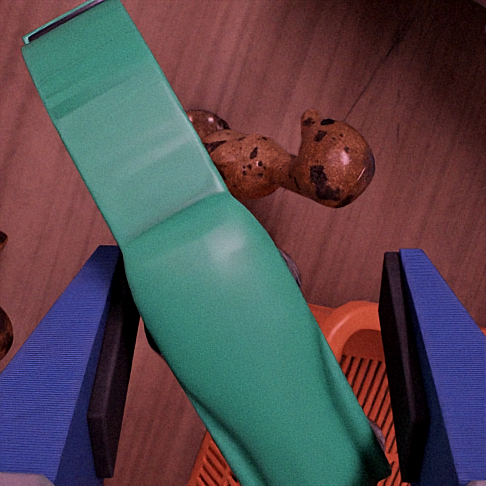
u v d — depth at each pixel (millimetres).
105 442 102
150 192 104
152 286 102
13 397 95
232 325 102
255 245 102
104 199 103
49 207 435
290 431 105
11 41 403
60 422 91
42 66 108
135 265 102
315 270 529
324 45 488
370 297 556
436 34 525
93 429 101
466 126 557
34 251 438
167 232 102
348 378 562
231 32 457
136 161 103
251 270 102
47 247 441
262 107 479
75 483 94
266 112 481
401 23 510
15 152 419
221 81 463
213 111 465
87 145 104
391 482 612
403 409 105
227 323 102
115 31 107
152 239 103
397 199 545
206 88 460
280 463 106
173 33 442
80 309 111
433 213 564
